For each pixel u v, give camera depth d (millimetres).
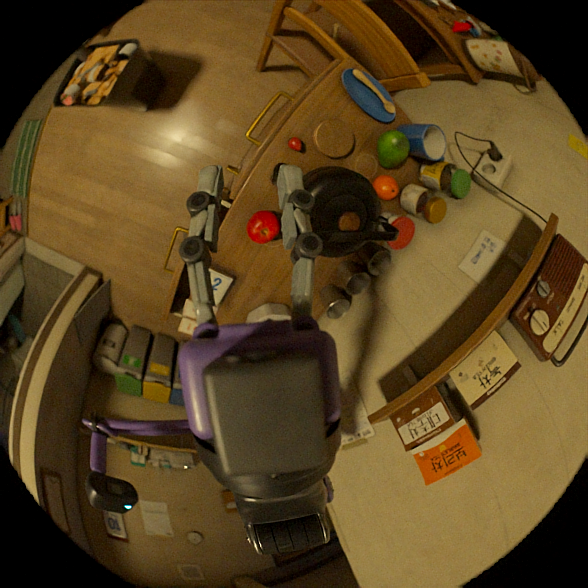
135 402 1157
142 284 1175
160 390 1177
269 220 343
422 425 238
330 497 212
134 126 561
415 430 244
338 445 68
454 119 351
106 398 982
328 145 301
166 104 558
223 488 1056
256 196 355
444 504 163
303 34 270
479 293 282
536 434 96
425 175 358
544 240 124
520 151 178
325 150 307
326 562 664
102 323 1210
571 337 92
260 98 697
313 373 50
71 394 615
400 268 456
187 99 585
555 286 113
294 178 98
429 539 123
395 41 117
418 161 366
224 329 71
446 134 382
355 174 292
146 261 1089
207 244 89
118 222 862
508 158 197
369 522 246
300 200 96
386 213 433
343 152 315
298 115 269
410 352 374
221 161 878
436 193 405
